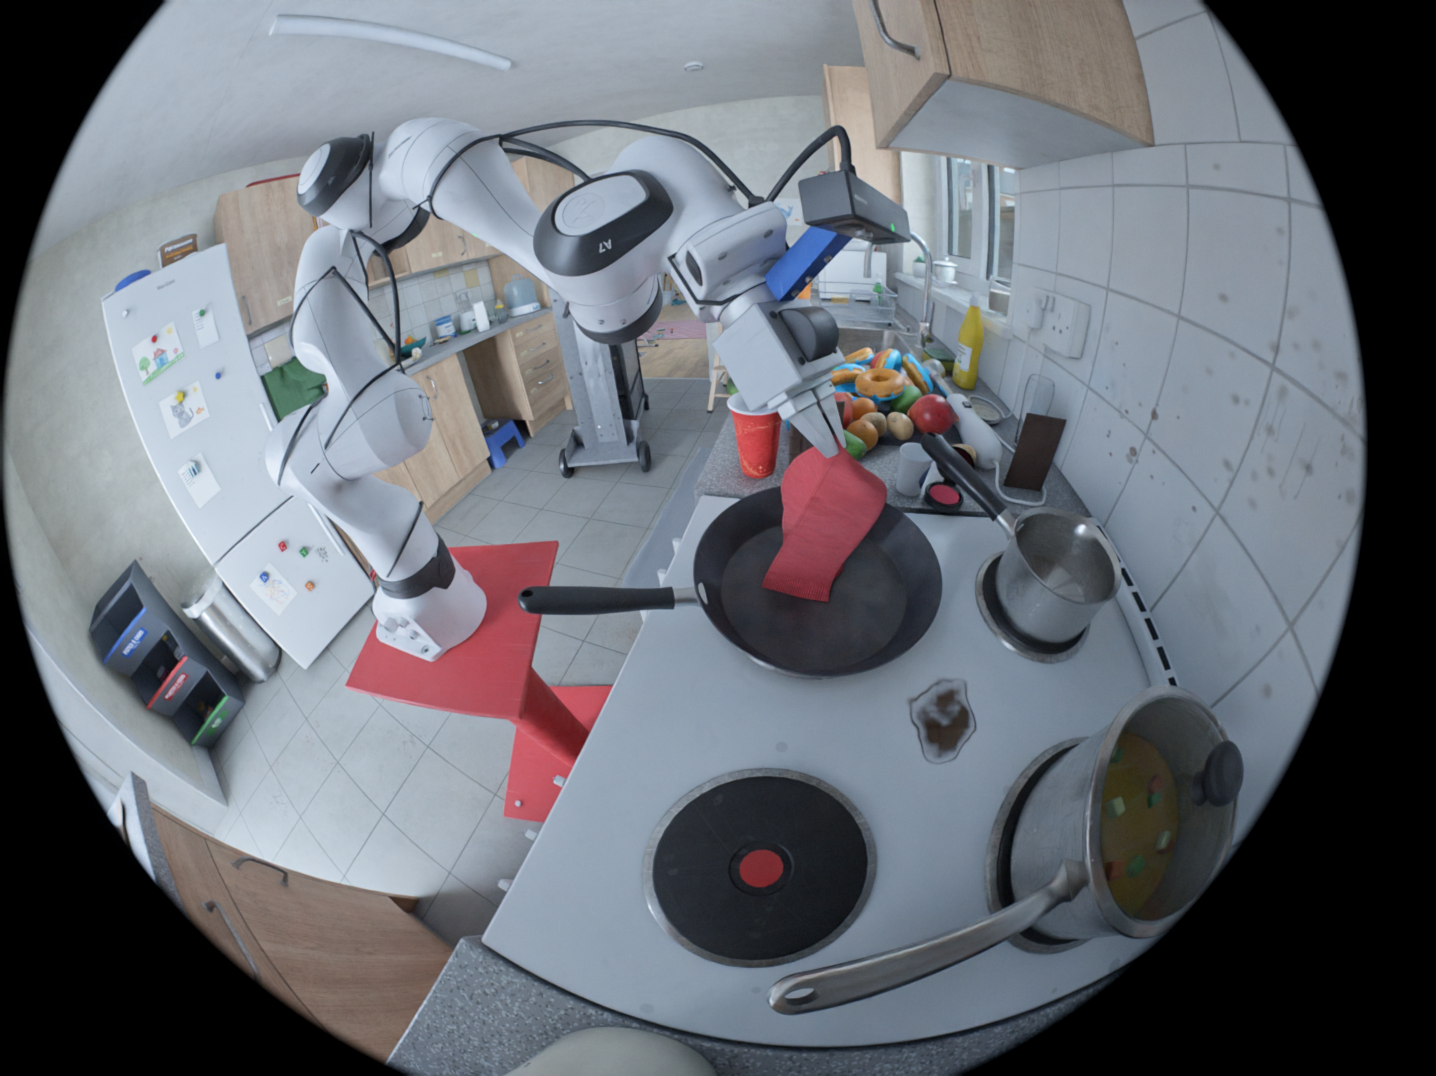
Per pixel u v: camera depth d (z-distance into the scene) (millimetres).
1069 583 261
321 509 323
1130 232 200
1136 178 153
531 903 118
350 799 581
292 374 1153
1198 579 117
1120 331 266
